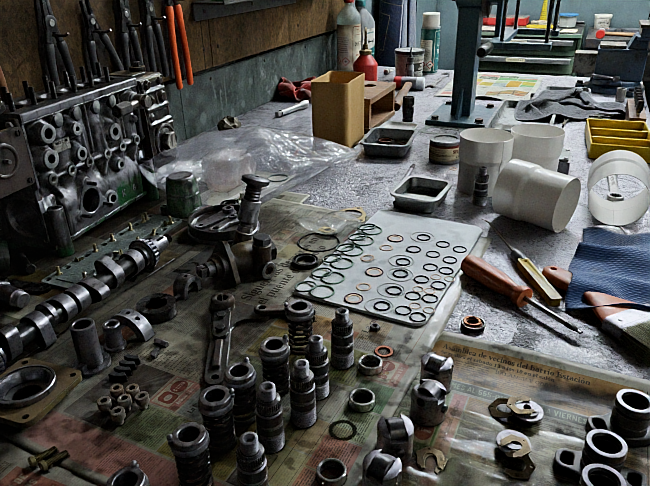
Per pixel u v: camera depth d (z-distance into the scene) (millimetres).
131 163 991
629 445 508
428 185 1041
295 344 629
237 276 759
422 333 664
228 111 1532
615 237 868
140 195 1017
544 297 723
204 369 615
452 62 3495
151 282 780
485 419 541
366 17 2057
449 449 509
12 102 767
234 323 682
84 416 556
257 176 796
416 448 511
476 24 1377
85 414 558
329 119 1244
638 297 717
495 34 1356
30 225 879
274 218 961
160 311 688
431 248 844
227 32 1438
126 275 760
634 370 601
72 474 495
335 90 1211
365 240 872
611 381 575
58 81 980
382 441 489
